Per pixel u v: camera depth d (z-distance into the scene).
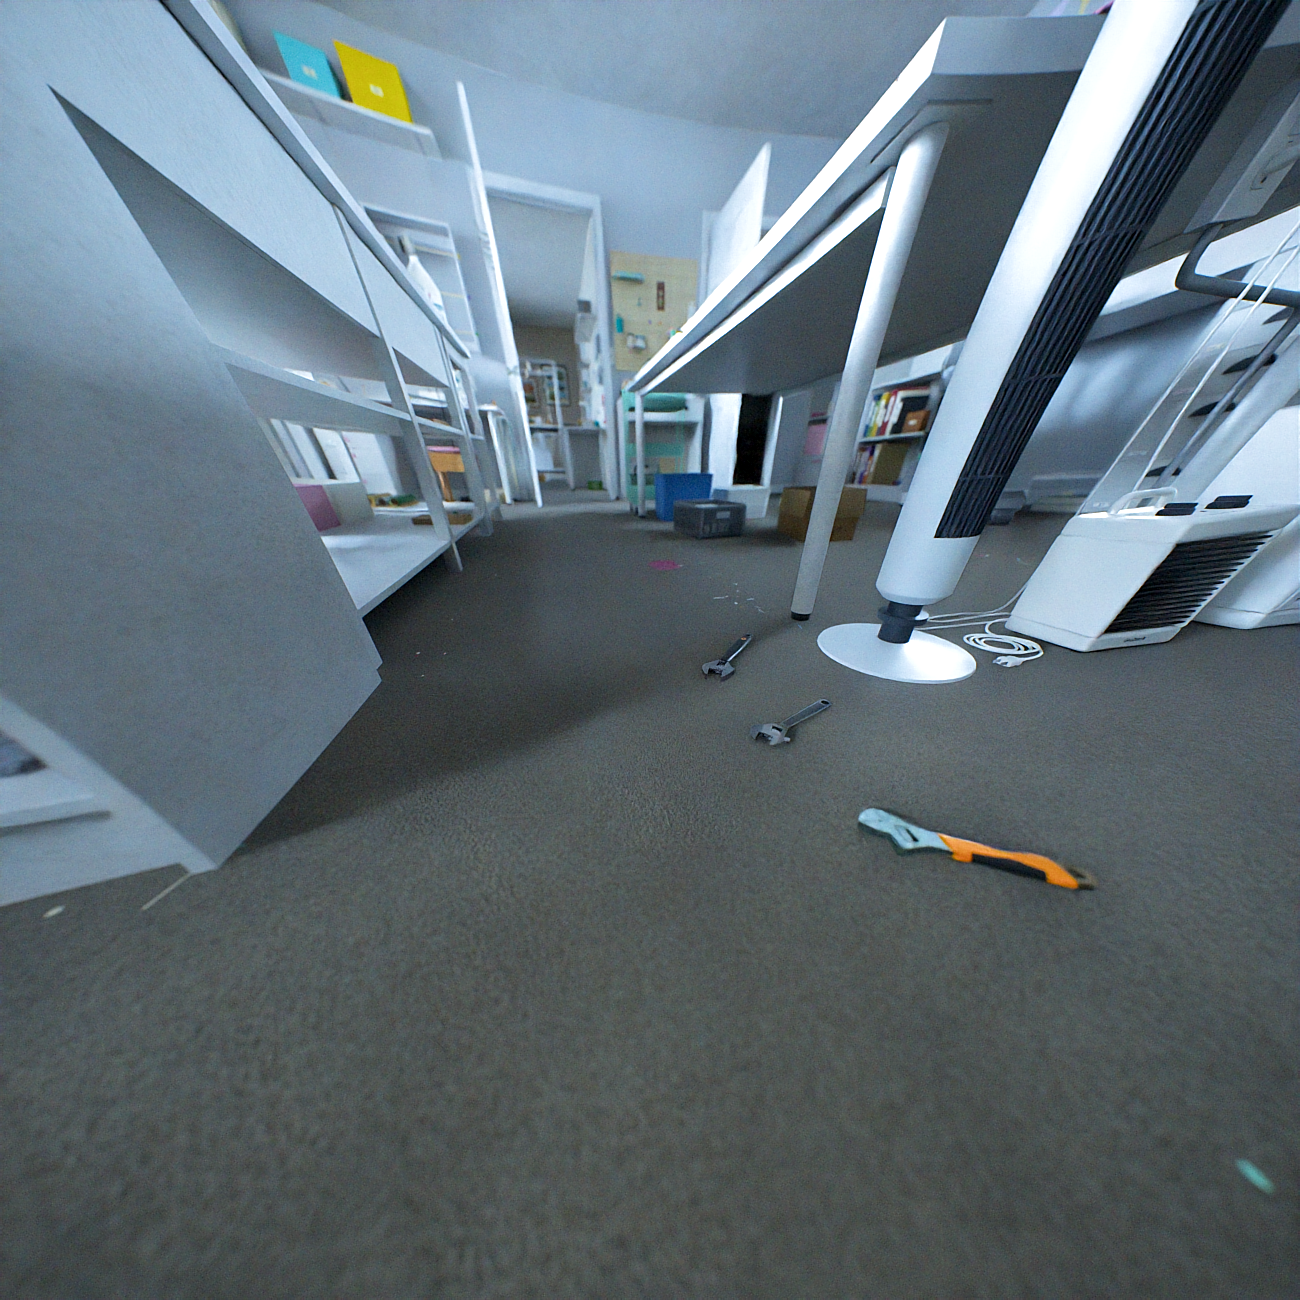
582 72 2.978
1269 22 0.484
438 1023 0.312
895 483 3.466
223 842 0.440
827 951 0.349
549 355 7.677
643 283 3.579
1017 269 0.566
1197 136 0.509
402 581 0.997
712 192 3.480
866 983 0.331
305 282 0.861
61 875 0.421
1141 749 0.591
